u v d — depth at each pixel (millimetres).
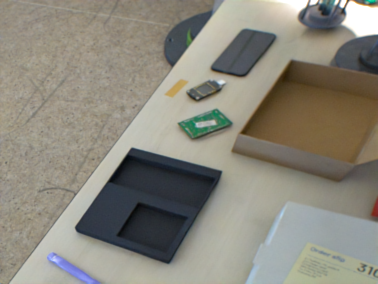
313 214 632
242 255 687
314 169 720
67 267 712
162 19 2288
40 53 2323
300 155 704
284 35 908
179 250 710
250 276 646
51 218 1793
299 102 812
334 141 757
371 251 591
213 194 750
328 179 726
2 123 2113
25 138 2038
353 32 878
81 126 2015
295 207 643
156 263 705
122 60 2186
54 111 2093
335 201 705
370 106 780
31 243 1750
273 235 627
